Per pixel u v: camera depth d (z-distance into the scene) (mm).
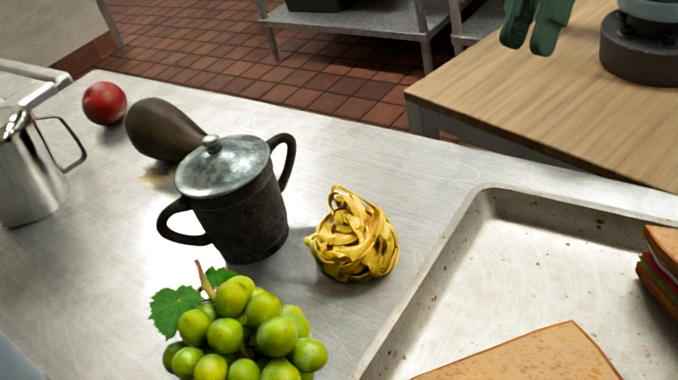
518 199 409
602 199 416
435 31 2267
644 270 336
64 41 3422
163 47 3536
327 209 480
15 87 951
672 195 402
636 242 366
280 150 571
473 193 416
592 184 431
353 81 2565
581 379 254
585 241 386
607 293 348
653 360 304
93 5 3517
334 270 401
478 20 2195
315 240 398
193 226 504
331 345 368
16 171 531
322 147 558
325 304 398
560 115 611
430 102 696
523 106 640
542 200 398
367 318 380
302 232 464
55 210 580
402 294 389
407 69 2541
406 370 339
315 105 2466
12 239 556
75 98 821
